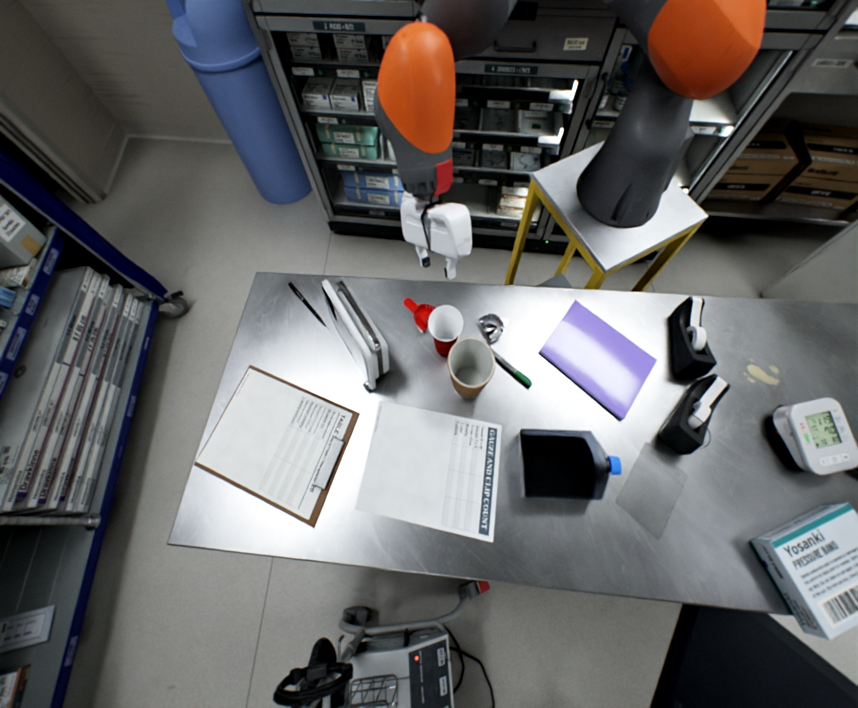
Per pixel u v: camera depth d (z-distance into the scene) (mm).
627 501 672
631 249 897
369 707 899
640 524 655
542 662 1255
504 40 1138
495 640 1286
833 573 575
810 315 818
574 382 773
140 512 1512
